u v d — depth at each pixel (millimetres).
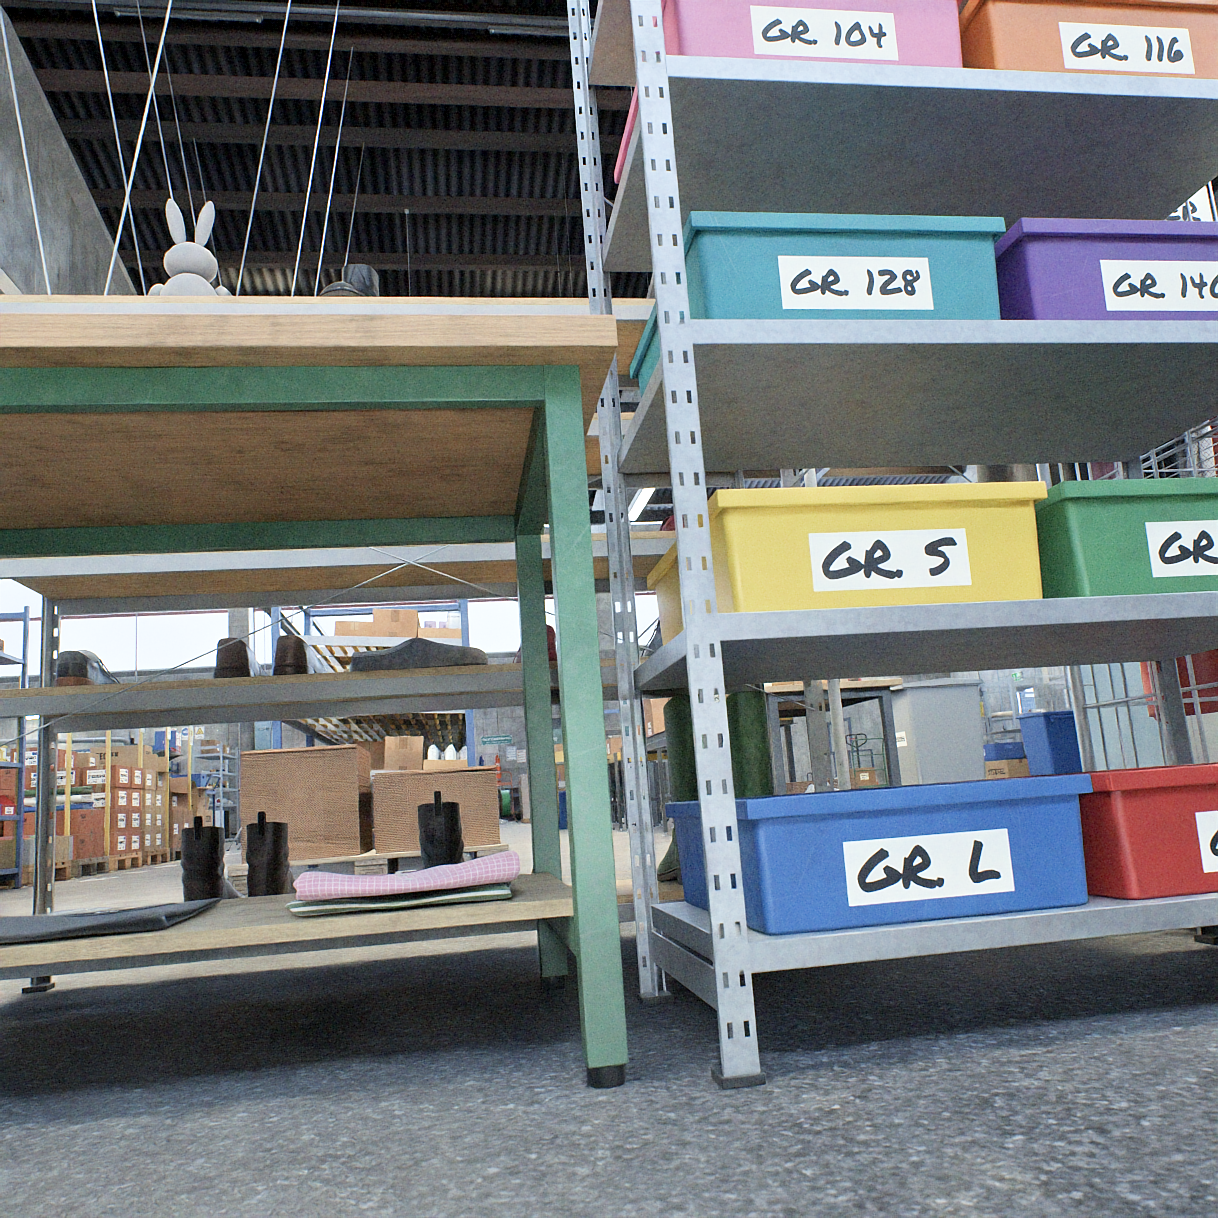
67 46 12276
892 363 1314
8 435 1315
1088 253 1346
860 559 1215
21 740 7220
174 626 24205
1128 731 9267
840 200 1577
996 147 1473
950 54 1377
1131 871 1196
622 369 2513
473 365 1208
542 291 17500
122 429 1323
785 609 1193
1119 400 1509
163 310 2034
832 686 2321
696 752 1109
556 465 1199
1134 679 9359
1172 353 1348
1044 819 1187
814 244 1286
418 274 16792
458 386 1200
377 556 2004
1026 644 1388
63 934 1139
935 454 1698
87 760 10078
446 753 5798
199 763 23598
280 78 12959
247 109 13384
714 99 1326
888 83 1325
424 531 1807
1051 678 21890
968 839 1168
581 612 1170
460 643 5887
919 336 1261
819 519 1216
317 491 1628
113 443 1368
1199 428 1720
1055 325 1293
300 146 14048
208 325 1118
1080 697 2046
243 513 1714
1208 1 1445
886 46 1362
